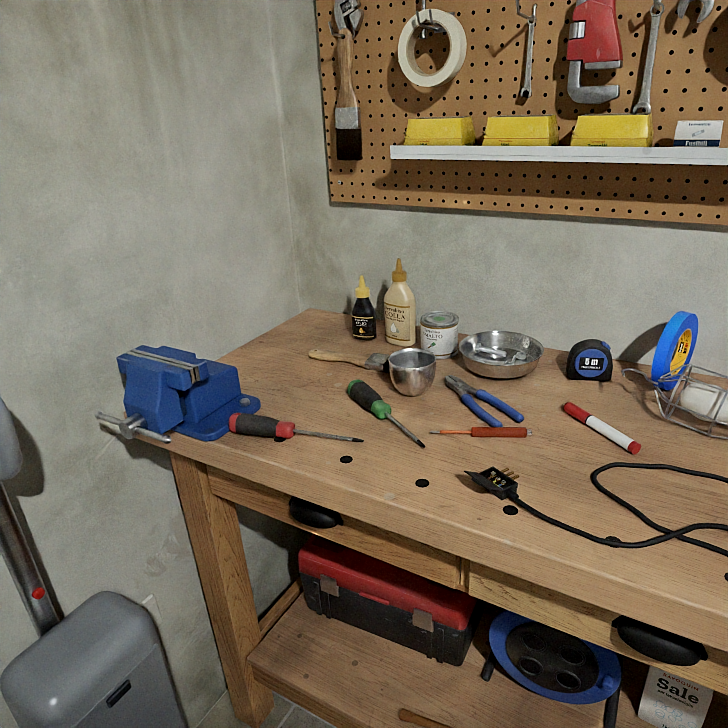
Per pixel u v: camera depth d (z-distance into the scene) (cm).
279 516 96.3
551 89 91.8
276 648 127.3
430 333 108.1
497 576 76.4
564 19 87.0
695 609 56.8
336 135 109.3
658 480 74.2
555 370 103.3
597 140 84.0
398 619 122.1
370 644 127.0
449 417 90.8
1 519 76.4
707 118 83.0
